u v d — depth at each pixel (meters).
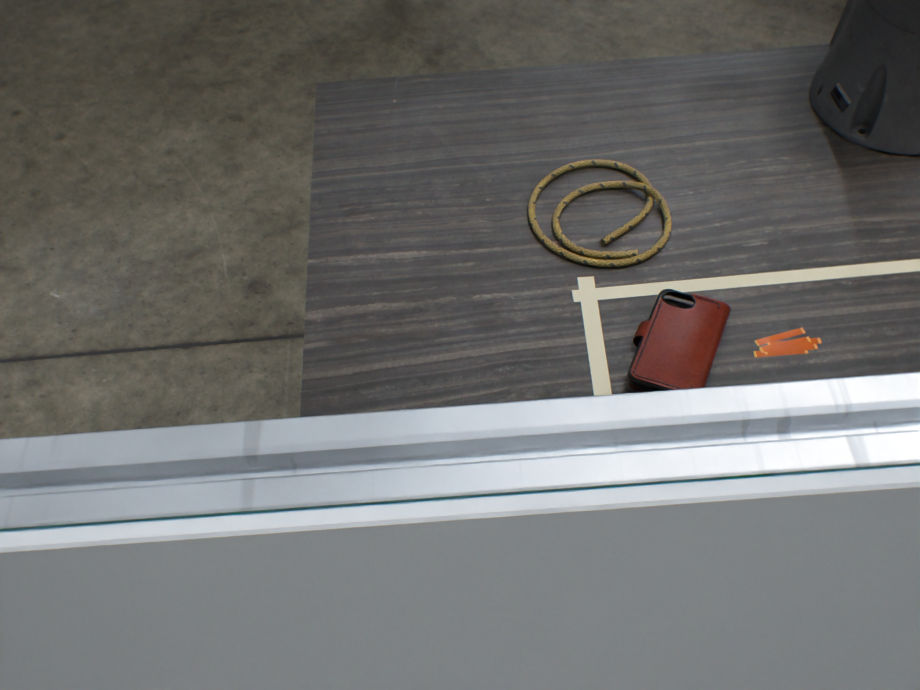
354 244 1.510
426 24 3.216
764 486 0.290
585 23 3.176
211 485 0.299
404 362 1.374
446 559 0.302
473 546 0.298
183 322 2.527
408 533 0.293
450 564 0.304
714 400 0.308
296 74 3.098
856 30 1.539
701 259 1.457
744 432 0.309
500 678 0.351
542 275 1.455
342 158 1.625
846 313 1.385
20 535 0.292
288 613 0.318
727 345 1.363
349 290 1.456
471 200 1.553
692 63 1.723
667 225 1.487
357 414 0.312
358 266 1.483
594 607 0.323
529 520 0.291
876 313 1.382
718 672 0.355
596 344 1.375
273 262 2.633
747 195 1.529
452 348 1.384
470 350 1.380
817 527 0.299
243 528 0.290
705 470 0.294
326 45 3.177
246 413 2.352
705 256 1.460
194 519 0.293
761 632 0.338
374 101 1.706
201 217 2.747
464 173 1.590
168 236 2.710
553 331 1.393
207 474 0.310
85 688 0.344
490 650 0.338
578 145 1.615
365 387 1.352
